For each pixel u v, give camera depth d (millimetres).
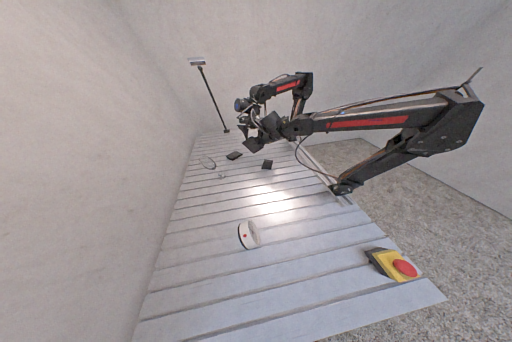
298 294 300
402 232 945
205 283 324
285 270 335
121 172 377
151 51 688
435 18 790
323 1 640
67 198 256
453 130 164
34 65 262
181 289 318
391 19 754
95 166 317
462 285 720
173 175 620
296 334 257
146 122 538
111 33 486
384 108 196
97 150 331
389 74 1085
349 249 362
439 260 809
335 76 1011
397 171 1417
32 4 286
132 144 441
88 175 299
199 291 314
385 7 702
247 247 323
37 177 227
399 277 280
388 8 708
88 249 265
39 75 265
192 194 549
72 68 327
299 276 324
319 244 376
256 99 430
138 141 469
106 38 457
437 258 817
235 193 539
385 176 1371
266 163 668
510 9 782
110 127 382
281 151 762
